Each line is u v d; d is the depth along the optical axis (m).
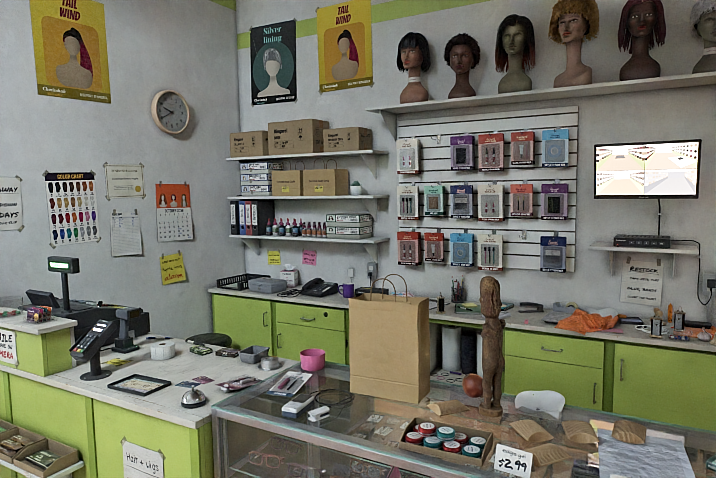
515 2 3.158
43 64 2.950
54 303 2.475
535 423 1.506
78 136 3.142
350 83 3.769
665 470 1.297
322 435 1.513
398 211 3.548
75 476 2.090
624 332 2.682
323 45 3.854
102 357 2.350
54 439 2.143
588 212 3.061
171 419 1.737
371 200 3.676
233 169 4.275
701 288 2.815
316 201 4.014
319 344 3.586
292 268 4.078
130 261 3.478
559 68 3.069
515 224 3.257
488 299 1.581
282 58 4.046
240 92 4.292
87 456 2.035
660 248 2.696
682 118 2.789
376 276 3.785
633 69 2.707
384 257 3.763
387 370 1.759
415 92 3.322
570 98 3.054
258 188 4.010
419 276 3.639
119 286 3.414
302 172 3.833
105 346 2.517
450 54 3.166
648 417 2.610
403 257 3.547
